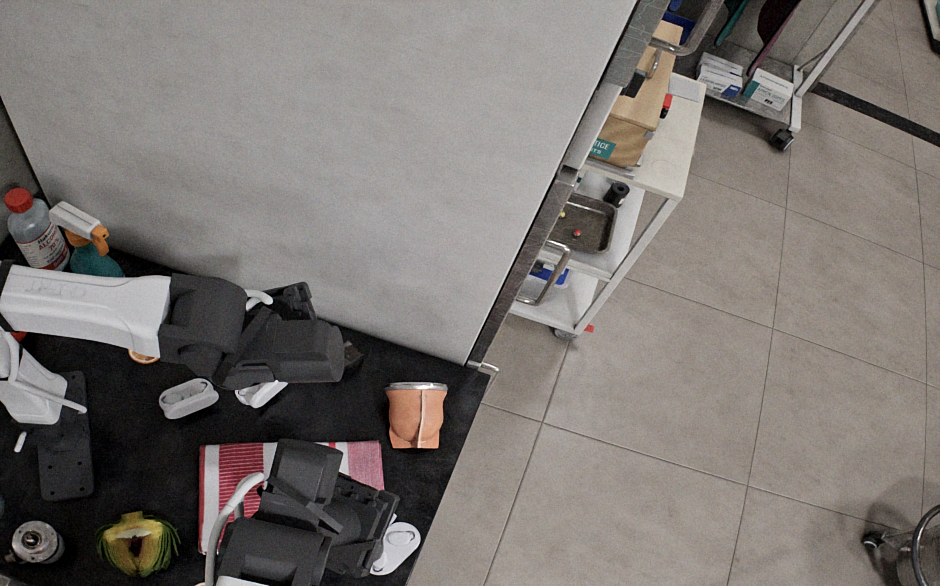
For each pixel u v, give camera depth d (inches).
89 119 31.90
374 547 28.10
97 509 34.90
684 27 112.69
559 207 28.86
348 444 38.69
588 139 26.18
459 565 68.54
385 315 40.55
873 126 117.85
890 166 112.78
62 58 28.41
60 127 33.11
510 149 26.56
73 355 38.93
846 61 127.63
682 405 81.97
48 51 28.20
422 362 42.64
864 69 127.57
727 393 83.84
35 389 28.19
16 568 32.44
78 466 35.45
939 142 120.00
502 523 71.47
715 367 85.43
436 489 38.84
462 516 71.17
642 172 57.22
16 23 27.02
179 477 36.64
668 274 91.46
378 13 22.55
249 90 27.44
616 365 83.21
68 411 32.26
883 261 100.41
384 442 39.72
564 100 23.76
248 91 27.51
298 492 23.63
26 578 32.30
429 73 24.33
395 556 31.57
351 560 27.55
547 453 76.21
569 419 78.69
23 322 22.30
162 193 35.92
